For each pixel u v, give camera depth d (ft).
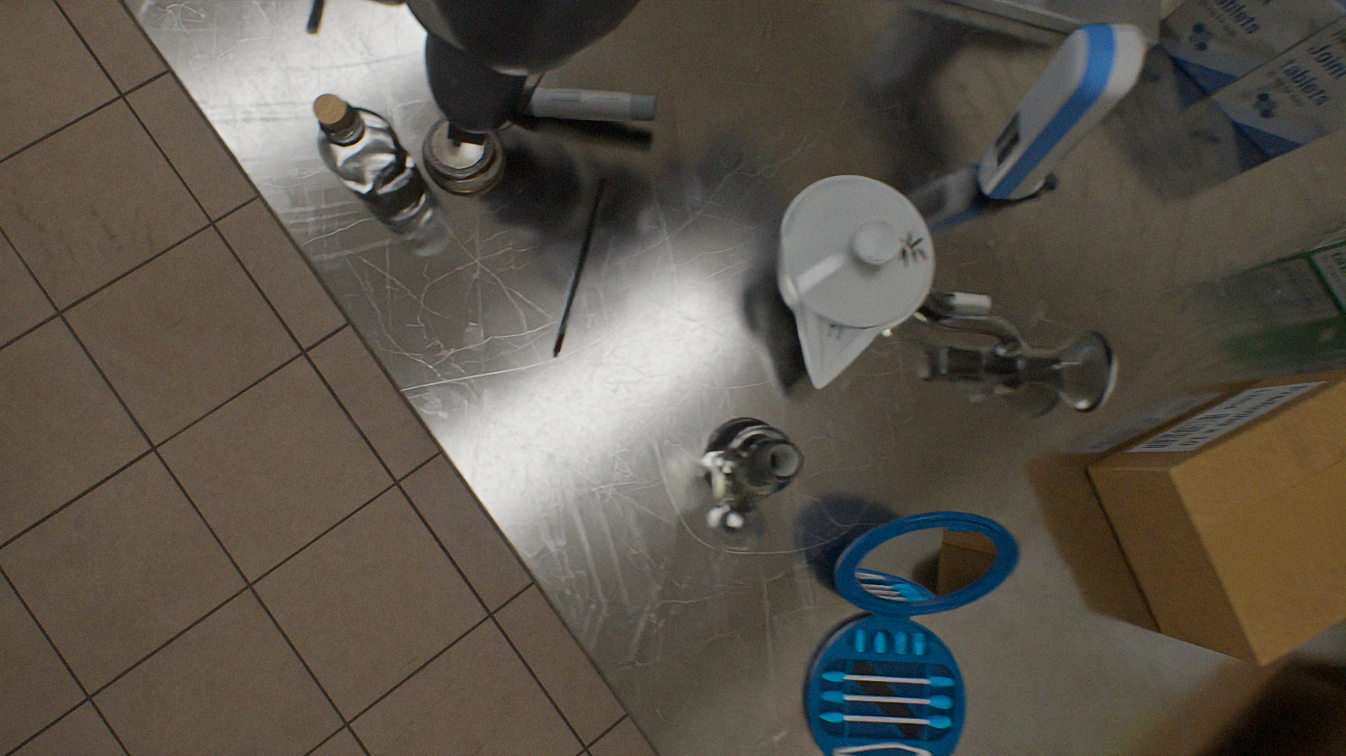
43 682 3.715
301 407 4.064
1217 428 1.357
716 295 1.422
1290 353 1.582
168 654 3.809
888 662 1.366
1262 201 1.625
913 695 1.365
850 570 1.233
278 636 3.892
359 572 3.989
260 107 1.351
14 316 3.926
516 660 4.039
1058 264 1.534
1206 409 1.516
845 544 1.390
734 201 1.454
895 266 1.262
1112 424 1.501
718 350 1.408
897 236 1.194
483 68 1.018
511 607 4.073
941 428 1.449
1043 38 1.604
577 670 4.076
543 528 1.318
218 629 3.857
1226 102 1.622
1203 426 1.406
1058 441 1.479
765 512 1.378
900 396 1.446
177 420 3.968
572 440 1.346
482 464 1.319
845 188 1.282
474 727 3.964
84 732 3.710
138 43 4.210
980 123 1.554
